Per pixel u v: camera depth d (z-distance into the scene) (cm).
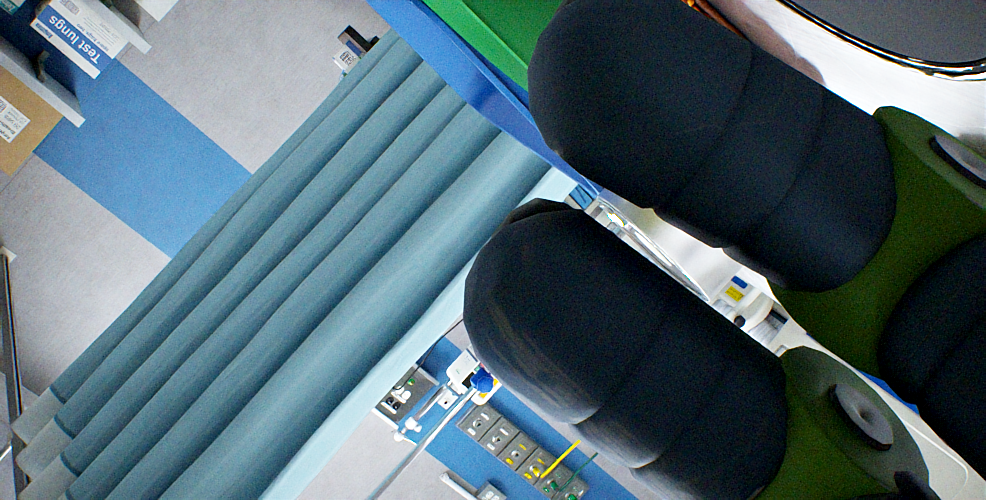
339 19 406.1
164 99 393.3
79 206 395.8
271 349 222.3
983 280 7.6
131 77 386.4
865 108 36.5
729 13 39.4
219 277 262.9
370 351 210.1
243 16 393.0
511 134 100.0
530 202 9.0
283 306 223.8
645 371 8.1
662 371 8.1
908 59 19.5
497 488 510.9
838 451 8.1
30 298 401.0
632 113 7.7
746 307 332.4
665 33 7.7
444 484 499.1
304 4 399.4
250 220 261.2
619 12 7.8
